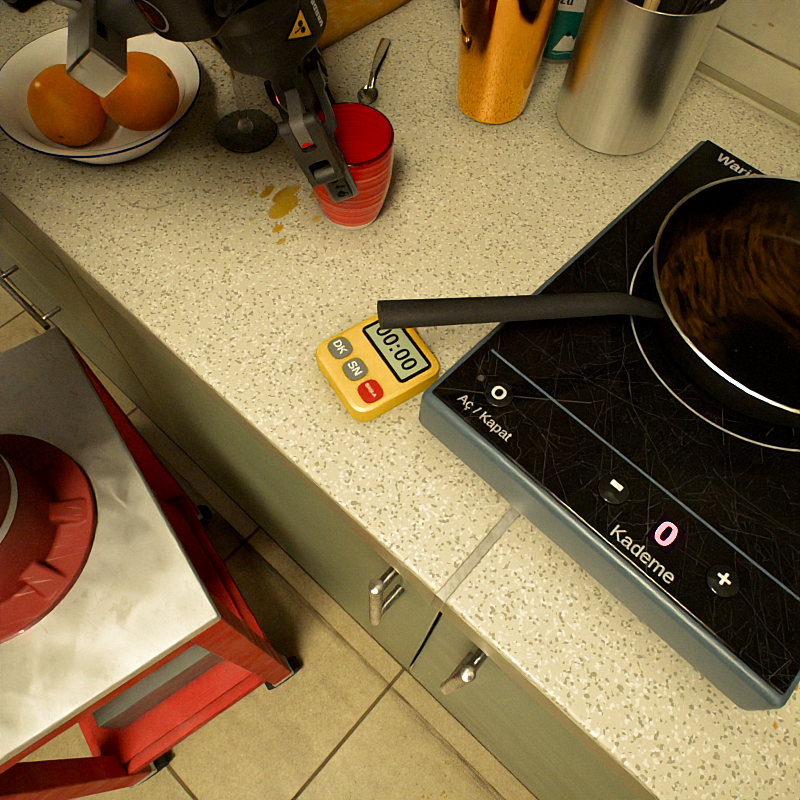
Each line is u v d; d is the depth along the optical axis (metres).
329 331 0.532
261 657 0.883
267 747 1.186
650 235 0.512
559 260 0.574
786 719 0.413
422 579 0.446
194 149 0.618
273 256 0.564
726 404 0.436
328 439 0.489
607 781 0.594
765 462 0.428
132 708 0.936
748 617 0.382
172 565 0.627
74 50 0.383
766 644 0.376
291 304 0.543
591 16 0.555
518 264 0.570
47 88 0.557
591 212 0.601
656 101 0.581
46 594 0.598
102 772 0.898
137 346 0.815
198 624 0.603
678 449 0.430
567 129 0.641
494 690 0.685
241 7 0.378
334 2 0.704
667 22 0.516
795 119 0.659
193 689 1.024
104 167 0.604
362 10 0.699
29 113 0.605
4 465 0.564
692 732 0.408
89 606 0.607
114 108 0.574
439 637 0.702
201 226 0.577
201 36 0.363
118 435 0.686
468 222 0.590
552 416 0.437
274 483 0.785
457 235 0.583
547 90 0.675
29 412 0.693
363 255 0.569
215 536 1.357
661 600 0.390
